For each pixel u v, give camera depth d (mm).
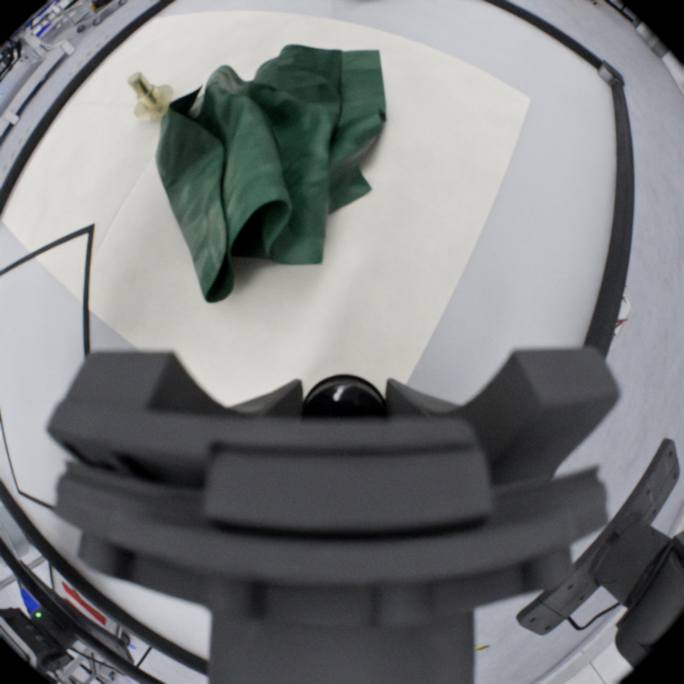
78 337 171
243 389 165
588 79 157
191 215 148
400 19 166
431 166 163
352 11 168
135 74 124
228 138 140
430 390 162
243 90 158
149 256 169
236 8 173
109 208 171
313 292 164
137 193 170
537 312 159
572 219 159
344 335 164
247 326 166
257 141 109
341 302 164
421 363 162
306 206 135
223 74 139
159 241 169
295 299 165
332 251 164
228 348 166
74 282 172
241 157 110
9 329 176
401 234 163
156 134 171
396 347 162
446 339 162
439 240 162
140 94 141
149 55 175
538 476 54
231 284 153
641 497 141
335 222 165
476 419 55
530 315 160
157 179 170
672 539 77
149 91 143
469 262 162
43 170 178
